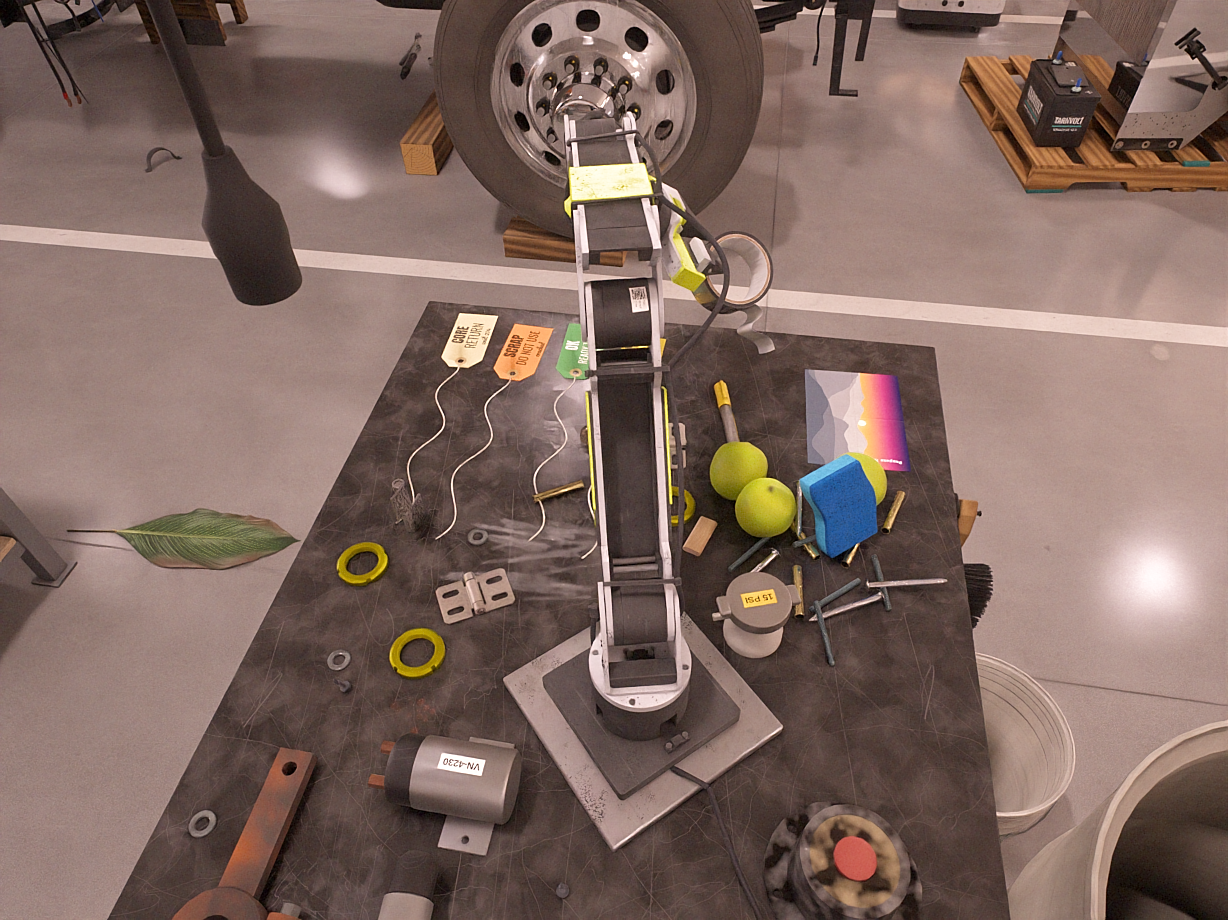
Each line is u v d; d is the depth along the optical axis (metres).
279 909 0.724
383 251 3.174
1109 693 1.897
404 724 0.835
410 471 1.065
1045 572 2.121
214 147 0.355
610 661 0.764
